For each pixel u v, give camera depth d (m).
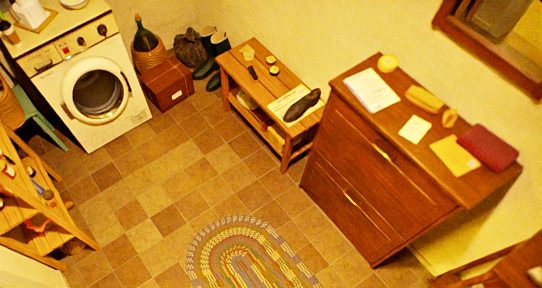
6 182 1.249
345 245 1.981
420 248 1.858
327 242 1.995
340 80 1.283
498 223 1.331
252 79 1.883
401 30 1.215
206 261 2.000
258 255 1.991
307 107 1.753
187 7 2.471
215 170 2.227
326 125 1.489
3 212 1.488
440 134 1.166
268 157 2.234
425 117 1.195
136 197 2.198
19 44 1.547
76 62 1.753
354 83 1.271
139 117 2.330
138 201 2.186
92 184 2.258
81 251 2.086
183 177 2.225
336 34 1.489
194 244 2.045
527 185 1.144
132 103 2.191
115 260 2.049
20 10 1.516
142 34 2.369
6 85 1.799
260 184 2.165
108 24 1.678
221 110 2.405
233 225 2.072
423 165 1.127
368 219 1.632
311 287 1.901
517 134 1.077
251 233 2.043
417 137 1.166
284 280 1.926
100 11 1.604
